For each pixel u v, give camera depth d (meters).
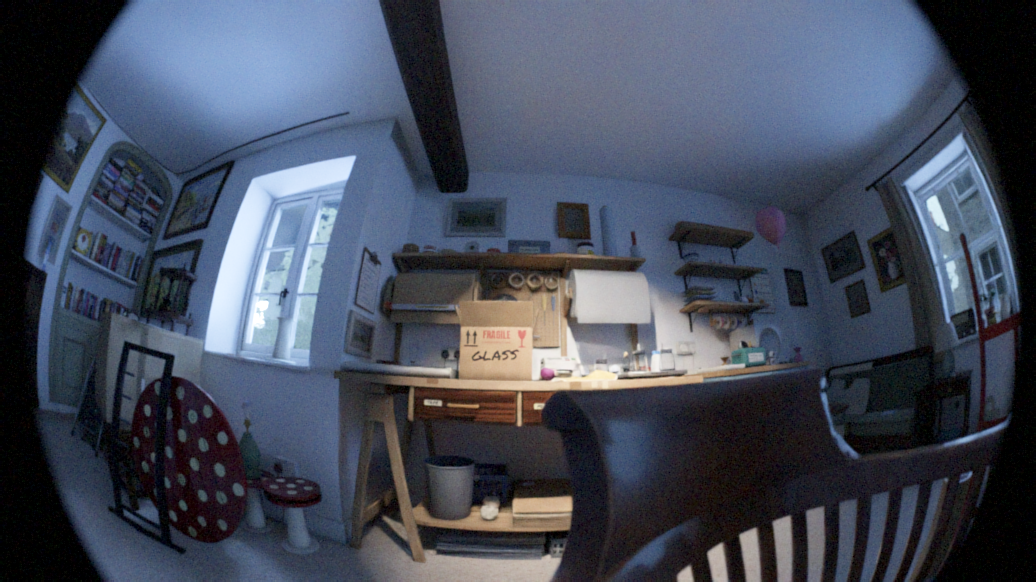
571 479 0.174
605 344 1.965
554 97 1.558
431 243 2.121
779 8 0.584
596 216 2.212
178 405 0.648
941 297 0.660
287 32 0.817
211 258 1.378
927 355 0.767
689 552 0.164
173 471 0.537
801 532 0.158
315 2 0.713
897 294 1.165
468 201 2.188
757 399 0.253
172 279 1.059
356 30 0.969
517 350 1.279
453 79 1.411
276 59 0.956
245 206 1.527
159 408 0.547
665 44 1.081
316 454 1.132
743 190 2.196
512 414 1.145
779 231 1.607
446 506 1.142
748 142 1.636
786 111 1.238
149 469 0.453
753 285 2.103
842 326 1.855
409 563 0.973
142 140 0.829
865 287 1.544
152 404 0.566
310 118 1.497
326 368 1.242
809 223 2.254
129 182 0.868
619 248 2.148
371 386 1.175
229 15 0.498
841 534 0.556
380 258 1.694
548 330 1.945
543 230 2.166
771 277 2.145
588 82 1.426
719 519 0.189
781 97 1.150
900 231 1.035
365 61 1.184
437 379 1.170
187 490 0.548
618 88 1.443
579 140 1.919
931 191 0.685
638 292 1.698
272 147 1.623
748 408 0.249
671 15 0.896
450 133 1.620
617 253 2.137
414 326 1.963
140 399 0.529
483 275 2.031
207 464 0.649
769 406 0.246
